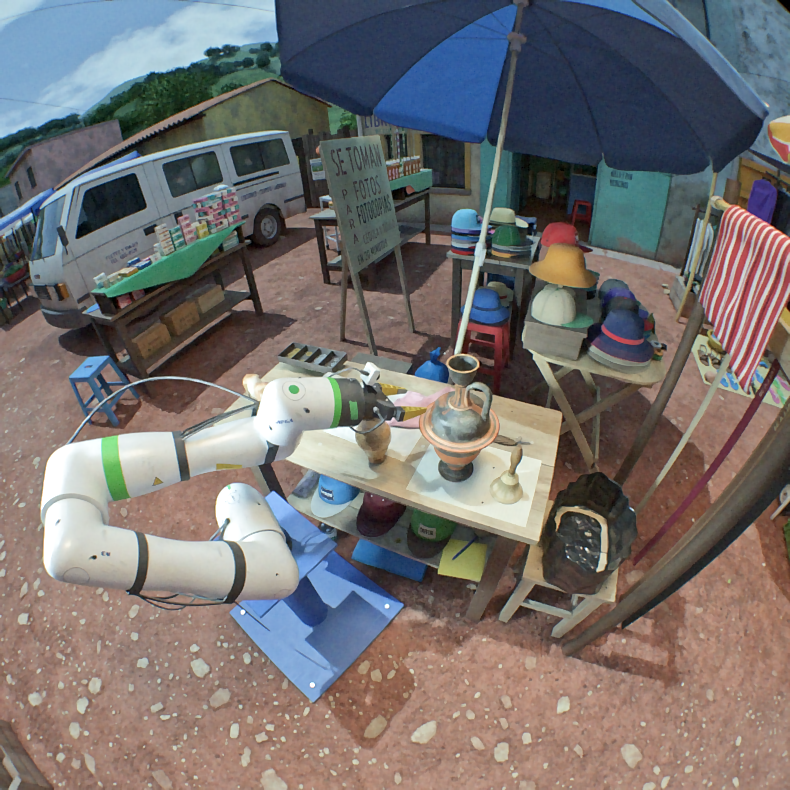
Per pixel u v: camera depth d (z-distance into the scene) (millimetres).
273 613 1358
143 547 492
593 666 1063
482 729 964
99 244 3043
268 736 974
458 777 837
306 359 1242
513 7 890
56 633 1185
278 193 5229
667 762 668
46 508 432
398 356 2735
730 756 545
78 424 2439
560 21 863
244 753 911
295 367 1308
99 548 428
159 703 1025
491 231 2293
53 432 2386
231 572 600
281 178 5174
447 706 1047
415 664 1185
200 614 1357
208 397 2549
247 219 4862
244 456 703
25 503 1815
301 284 4021
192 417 2388
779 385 2083
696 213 2781
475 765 863
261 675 1164
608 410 2114
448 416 748
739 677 802
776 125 584
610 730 853
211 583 571
